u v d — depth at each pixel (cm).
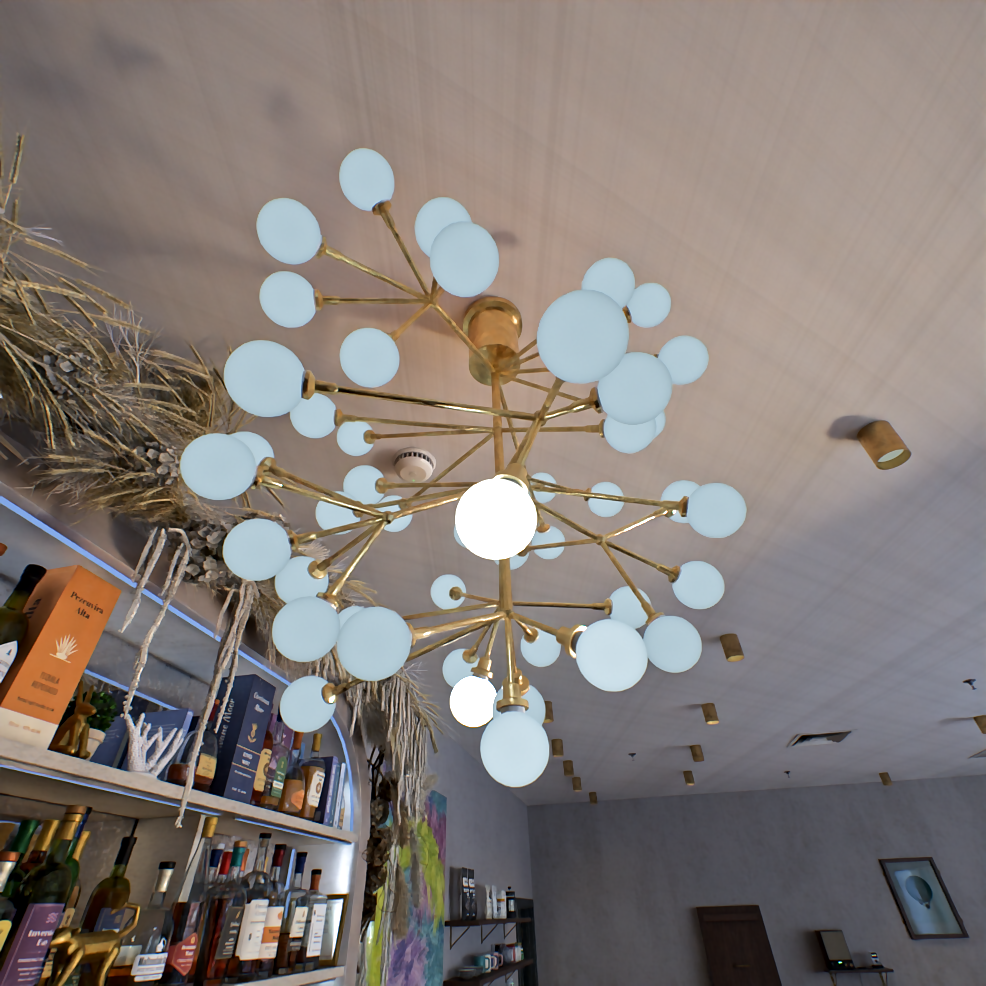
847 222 111.1
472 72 89.6
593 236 111.9
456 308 124.3
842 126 97.4
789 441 163.0
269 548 70.6
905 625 273.4
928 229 112.8
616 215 108.7
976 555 219.9
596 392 64.2
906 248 115.9
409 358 135.0
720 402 149.6
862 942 542.8
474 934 394.6
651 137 97.9
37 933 87.2
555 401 147.6
